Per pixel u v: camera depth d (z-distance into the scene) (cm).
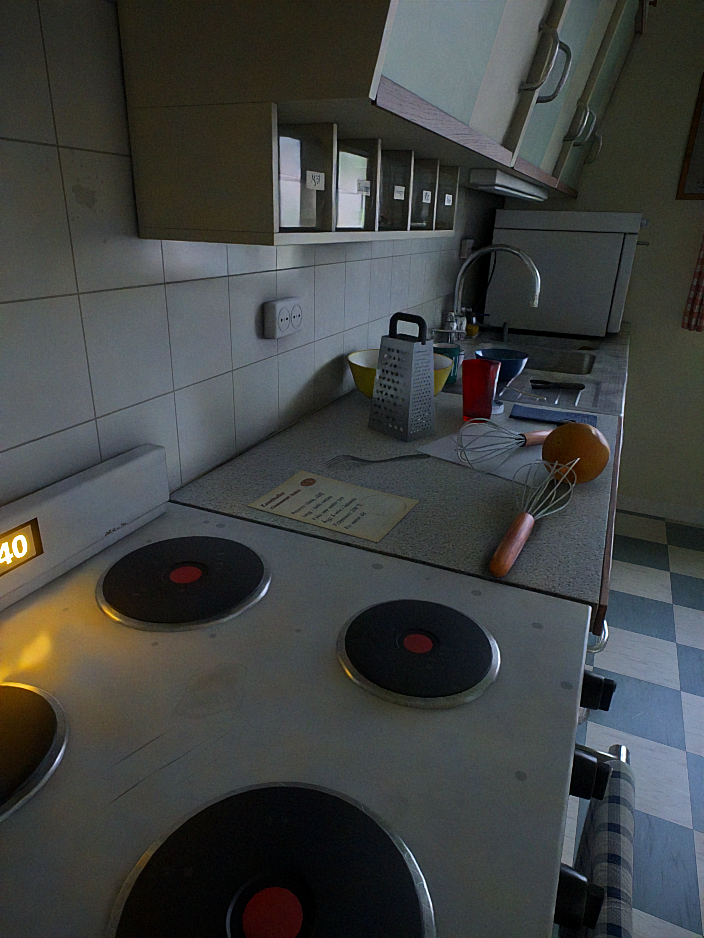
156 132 70.2
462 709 52.7
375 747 48.6
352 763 47.1
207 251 89.4
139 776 45.5
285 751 48.0
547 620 64.9
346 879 38.1
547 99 124.7
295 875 38.2
